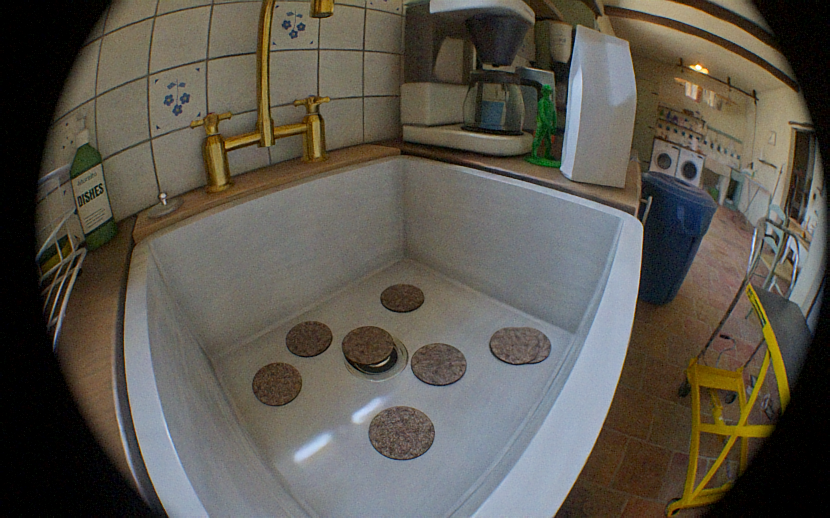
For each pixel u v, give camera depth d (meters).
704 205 1.003
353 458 0.231
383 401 0.308
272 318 0.399
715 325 1.093
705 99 2.927
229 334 0.338
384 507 0.179
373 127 0.603
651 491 0.417
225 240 0.311
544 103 0.453
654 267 1.308
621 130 0.347
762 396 0.445
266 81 0.340
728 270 1.622
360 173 0.462
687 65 3.234
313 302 0.459
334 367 0.349
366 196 0.488
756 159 2.442
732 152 3.289
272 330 0.395
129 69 0.169
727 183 3.416
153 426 0.059
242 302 0.350
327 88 0.480
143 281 0.156
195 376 0.179
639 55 4.153
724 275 1.561
